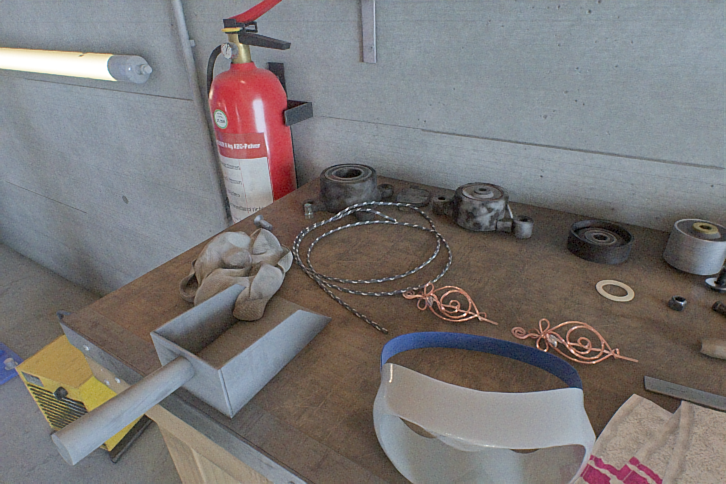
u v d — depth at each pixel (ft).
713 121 1.764
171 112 3.665
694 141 1.827
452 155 2.450
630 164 1.991
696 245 1.660
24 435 4.600
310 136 2.954
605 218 2.156
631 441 1.083
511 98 2.146
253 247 1.871
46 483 4.130
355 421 1.195
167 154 3.976
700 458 0.994
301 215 2.319
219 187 3.676
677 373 1.298
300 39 2.654
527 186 2.297
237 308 1.510
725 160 1.800
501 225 2.038
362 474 1.060
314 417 1.212
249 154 2.625
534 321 1.521
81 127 4.621
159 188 4.318
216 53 2.645
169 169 4.069
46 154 5.412
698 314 1.520
